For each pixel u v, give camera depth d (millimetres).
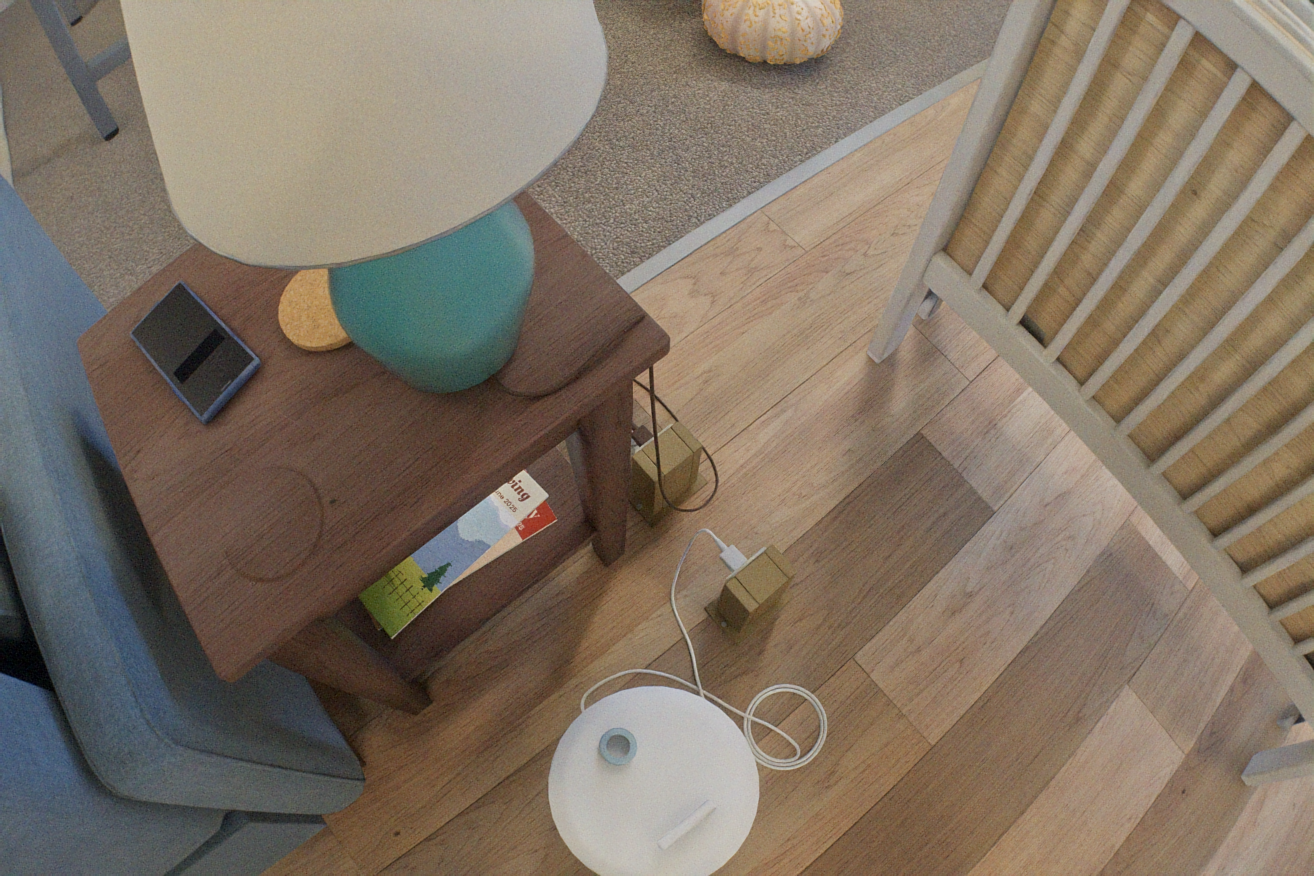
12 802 380
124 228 1424
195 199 337
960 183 932
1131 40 632
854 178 1508
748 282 1394
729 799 773
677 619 1153
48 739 460
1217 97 589
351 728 1067
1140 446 965
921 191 1505
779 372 1324
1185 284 739
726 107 1573
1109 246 828
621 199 1459
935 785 1066
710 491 1237
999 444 1289
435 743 1067
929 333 1369
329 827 1005
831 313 1375
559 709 1098
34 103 1632
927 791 1063
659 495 1156
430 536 716
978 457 1277
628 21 1687
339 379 639
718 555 1197
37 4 1111
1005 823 1041
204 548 575
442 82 310
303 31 261
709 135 1537
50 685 643
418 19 281
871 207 1479
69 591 522
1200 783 1055
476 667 1115
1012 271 990
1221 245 670
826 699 1116
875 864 1019
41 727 460
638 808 763
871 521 1227
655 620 1155
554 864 1008
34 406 604
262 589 565
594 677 1118
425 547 1018
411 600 989
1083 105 737
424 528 601
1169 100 640
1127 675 1133
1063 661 1143
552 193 1461
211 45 256
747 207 1459
